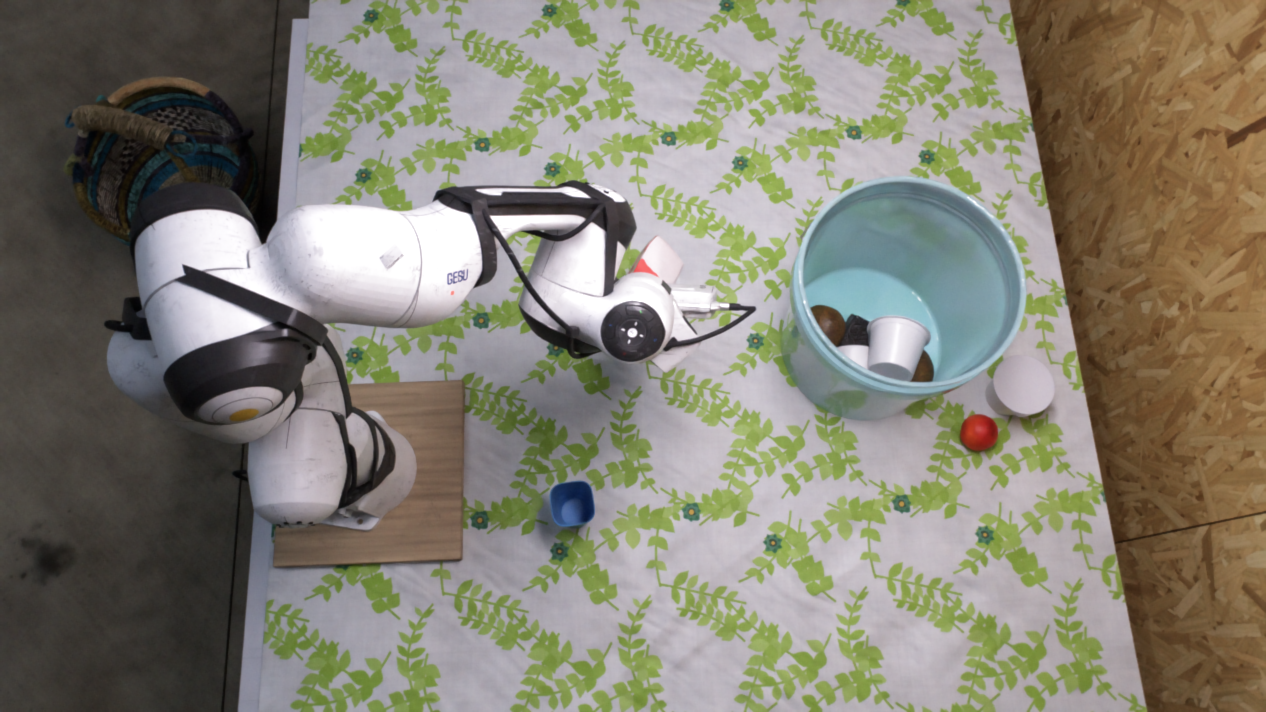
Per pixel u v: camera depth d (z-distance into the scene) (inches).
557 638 53.89
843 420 57.84
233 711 79.23
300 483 40.77
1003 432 57.66
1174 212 56.53
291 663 53.42
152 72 97.95
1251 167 49.72
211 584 82.35
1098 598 54.70
